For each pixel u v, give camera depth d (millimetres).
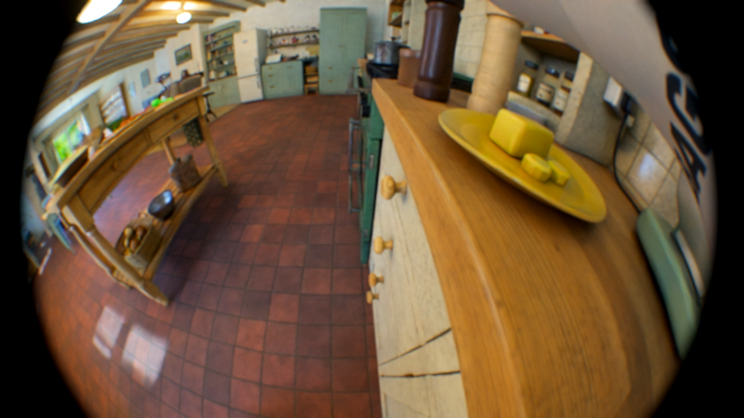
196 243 1057
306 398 571
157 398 289
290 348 728
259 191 1483
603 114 169
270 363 659
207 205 1327
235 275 950
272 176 1637
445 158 122
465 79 863
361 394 610
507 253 70
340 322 848
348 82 503
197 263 953
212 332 692
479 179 108
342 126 2536
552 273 62
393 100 231
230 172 1673
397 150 195
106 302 472
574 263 64
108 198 1250
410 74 311
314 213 1347
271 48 3424
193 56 2719
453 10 156
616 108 127
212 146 1216
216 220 1224
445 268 94
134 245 562
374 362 720
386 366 448
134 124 435
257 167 1739
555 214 91
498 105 213
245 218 1265
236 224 1218
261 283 944
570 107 194
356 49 3387
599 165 238
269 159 1850
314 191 1515
